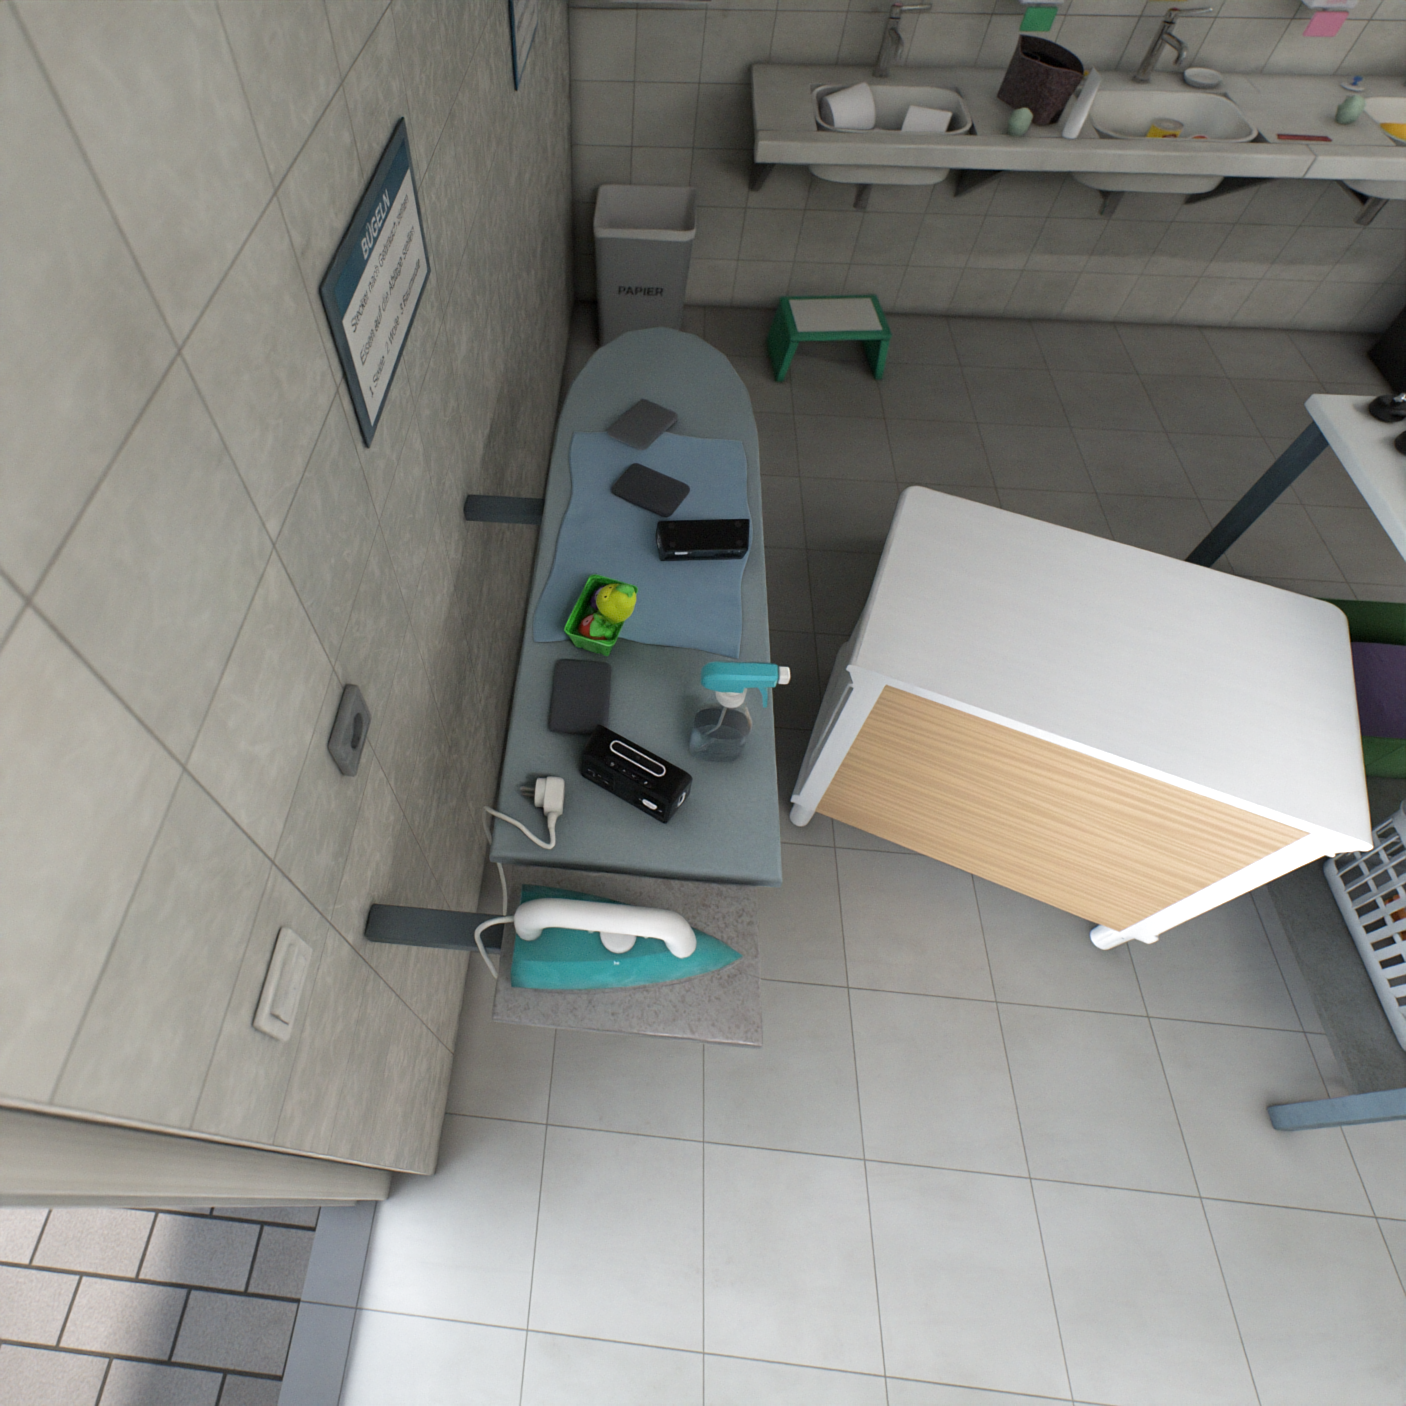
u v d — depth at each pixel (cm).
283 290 68.1
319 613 80.7
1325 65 238.9
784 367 288.1
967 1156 157.9
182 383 54.2
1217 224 278.1
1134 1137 159.3
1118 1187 154.7
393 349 96.4
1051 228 284.4
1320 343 301.2
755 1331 143.6
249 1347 143.5
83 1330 145.2
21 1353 143.5
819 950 180.3
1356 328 303.5
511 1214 153.8
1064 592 149.1
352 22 79.0
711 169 279.1
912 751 152.9
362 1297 147.1
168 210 51.3
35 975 44.0
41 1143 57.5
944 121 232.1
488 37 139.0
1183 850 141.0
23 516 40.9
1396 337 284.7
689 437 147.8
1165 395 285.7
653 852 103.6
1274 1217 151.8
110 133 45.4
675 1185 156.0
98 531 46.7
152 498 51.7
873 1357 141.4
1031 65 217.7
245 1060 70.6
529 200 194.9
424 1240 151.8
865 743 157.4
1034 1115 161.7
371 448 92.9
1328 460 265.9
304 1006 83.6
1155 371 293.4
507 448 186.9
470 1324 144.8
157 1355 143.1
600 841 104.5
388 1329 144.5
